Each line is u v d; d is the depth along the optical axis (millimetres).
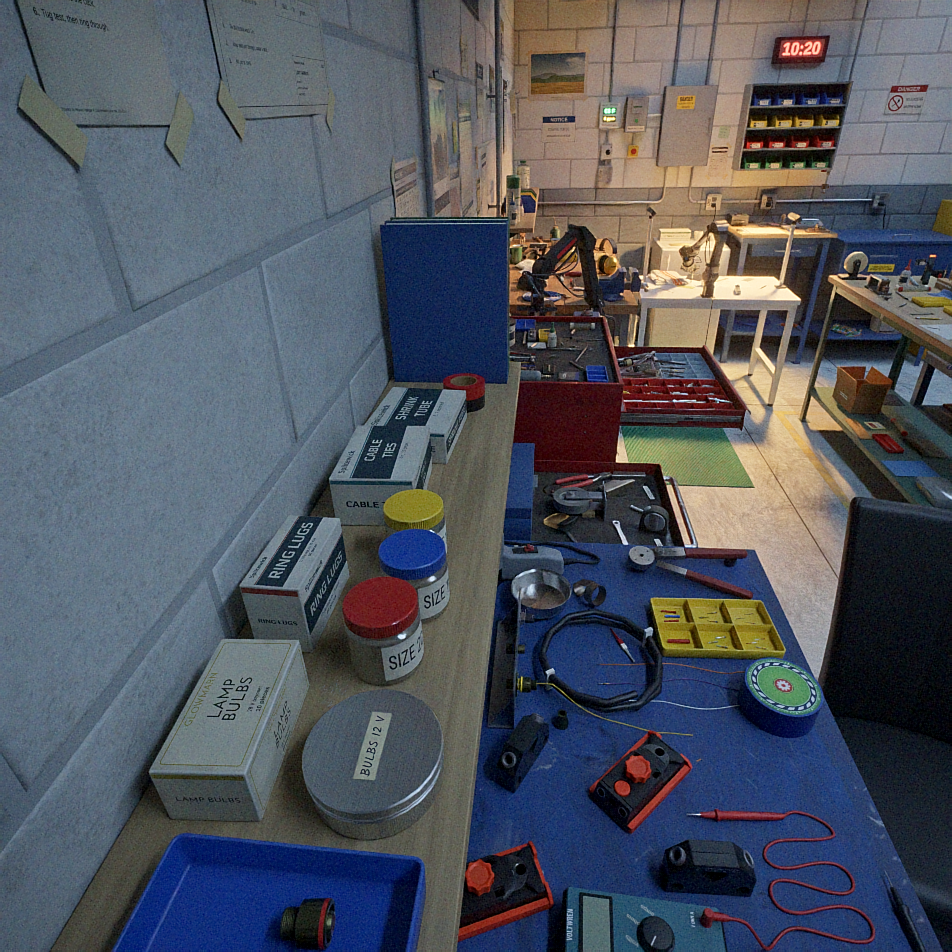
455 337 995
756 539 2825
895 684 1414
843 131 4388
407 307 978
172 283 435
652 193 4697
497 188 2712
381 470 664
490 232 910
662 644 1025
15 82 304
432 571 523
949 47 4099
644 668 1010
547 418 1838
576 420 1833
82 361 353
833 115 4282
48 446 330
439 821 394
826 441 3638
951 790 1306
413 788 379
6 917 311
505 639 1066
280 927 328
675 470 3367
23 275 312
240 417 541
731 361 4815
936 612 1351
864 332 4694
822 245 4632
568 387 1783
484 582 594
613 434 1845
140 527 408
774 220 4716
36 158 317
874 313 3058
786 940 677
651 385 2109
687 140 4414
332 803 372
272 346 602
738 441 3658
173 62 429
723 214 4726
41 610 328
